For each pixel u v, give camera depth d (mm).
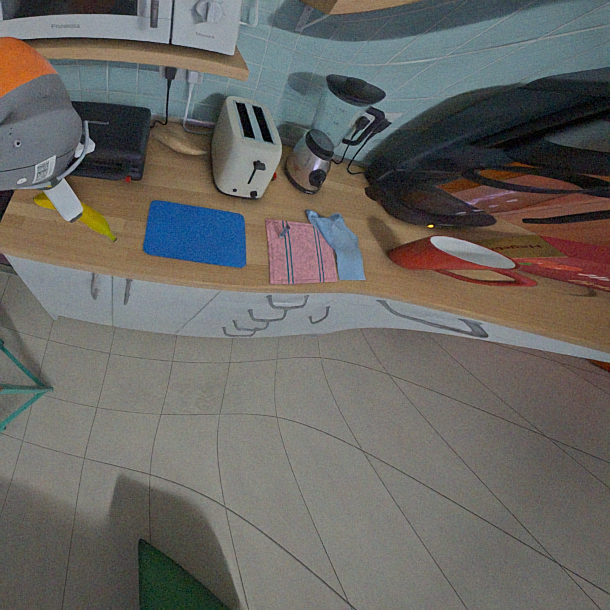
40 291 1038
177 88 898
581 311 565
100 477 917
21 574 824
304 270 631
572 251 572
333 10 413
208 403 1118
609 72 563
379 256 630
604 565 951
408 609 845
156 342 1372
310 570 841
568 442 1083
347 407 1045
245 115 756
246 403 1080
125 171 729
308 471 933
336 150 877
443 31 558
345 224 710
